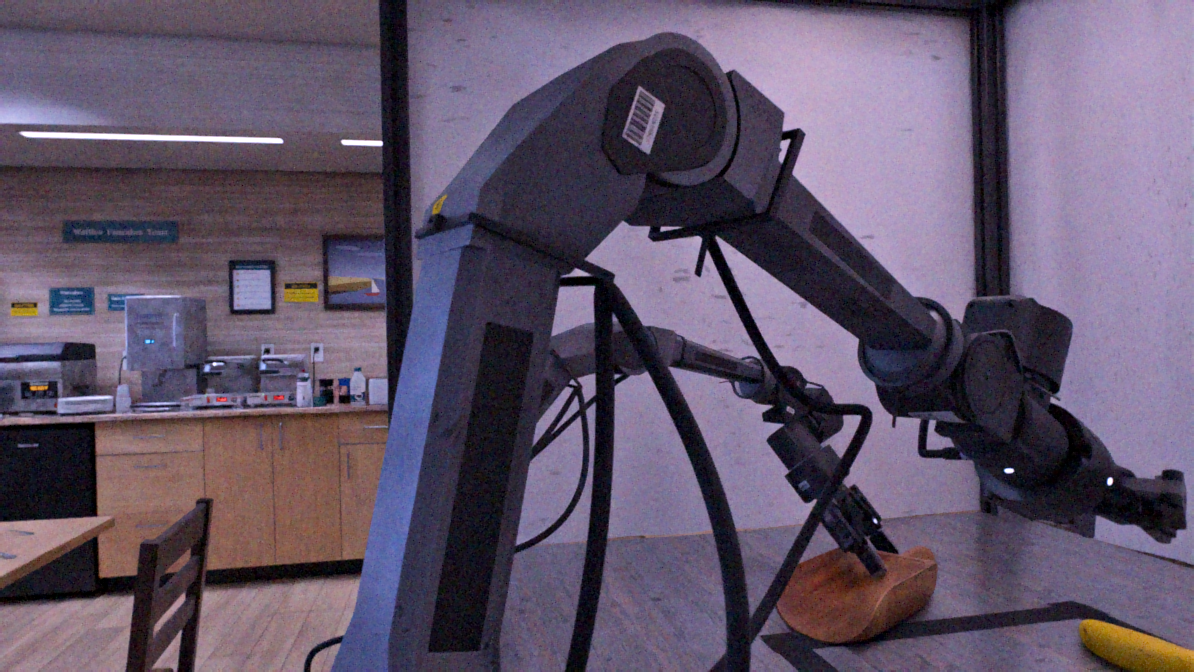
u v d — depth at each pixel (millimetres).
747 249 369
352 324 4550
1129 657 694
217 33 3528
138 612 1388
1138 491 503
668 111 276
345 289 4535
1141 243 1077
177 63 3531
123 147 3854
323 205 4518
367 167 4431
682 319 1249
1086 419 1172
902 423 1329
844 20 1313
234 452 3745
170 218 4347
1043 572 1004
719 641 804
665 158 275
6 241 4176
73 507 3586
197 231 4376
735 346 1275
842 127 1311
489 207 252
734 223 328
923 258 1339
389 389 1110
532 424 263
